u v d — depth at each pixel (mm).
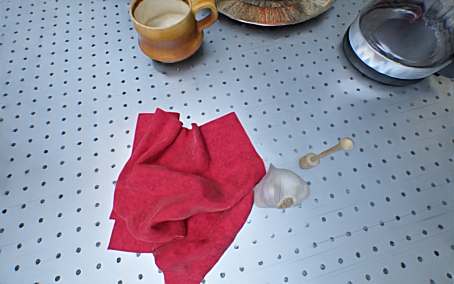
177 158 267
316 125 298
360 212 253
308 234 244
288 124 299
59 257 238
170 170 230
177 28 272
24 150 283
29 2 396
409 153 282
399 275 229
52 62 342
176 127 273
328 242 241
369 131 295
